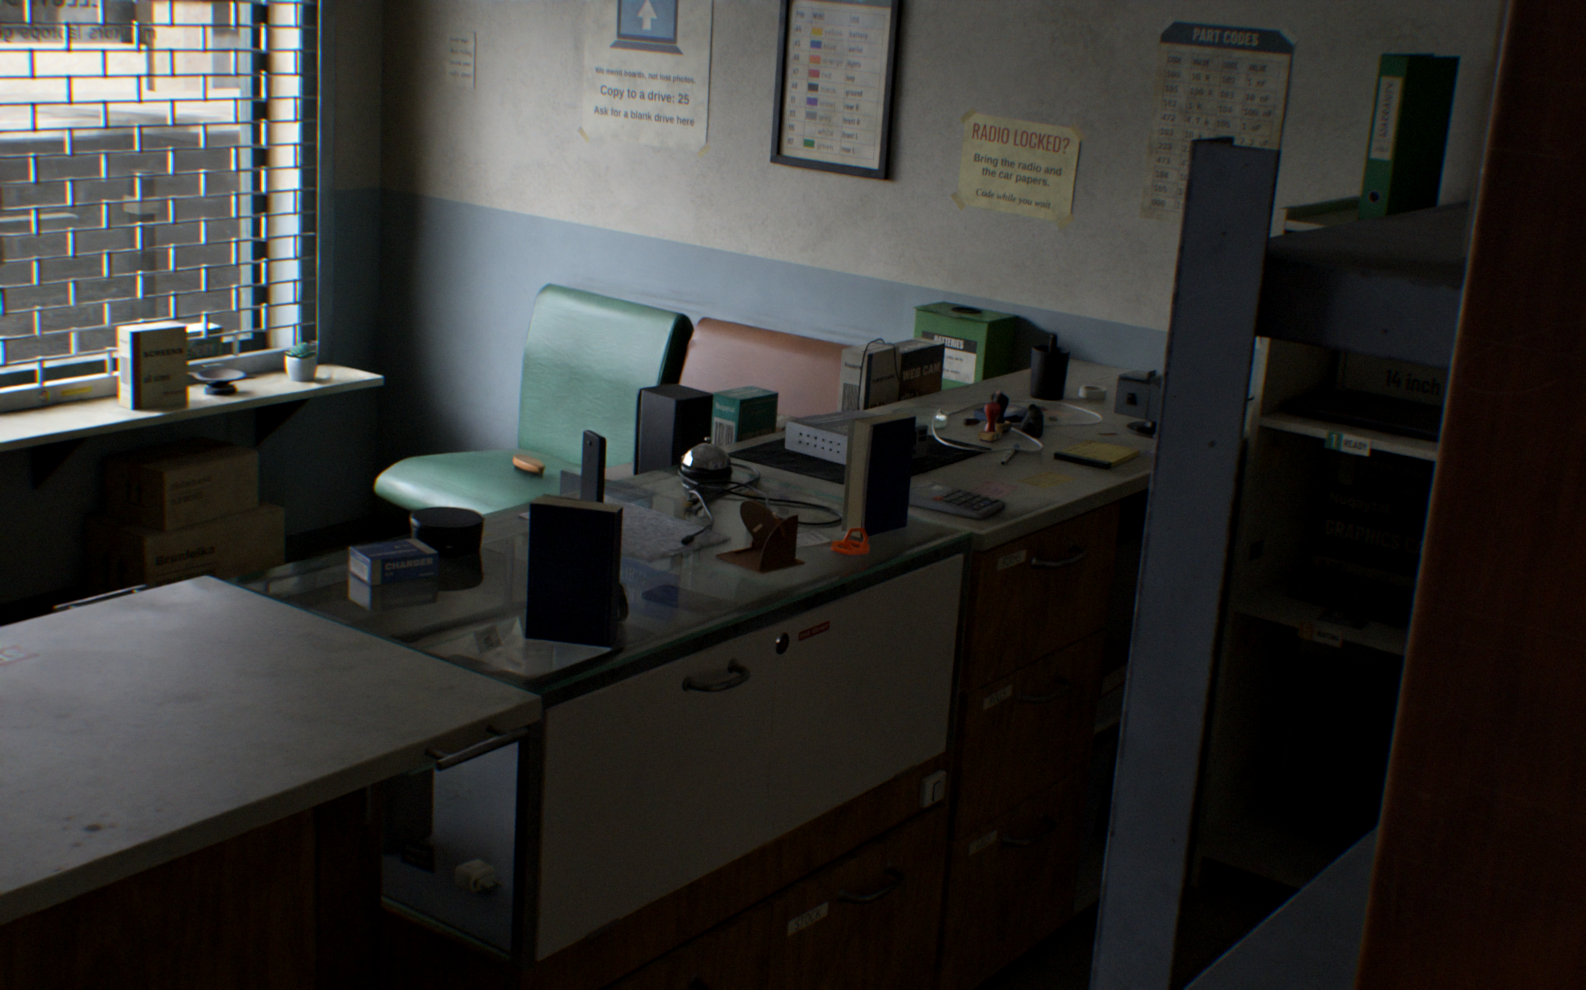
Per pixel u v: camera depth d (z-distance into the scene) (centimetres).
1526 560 52.2
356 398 593.4
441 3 556.4
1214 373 75.1
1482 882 54.4
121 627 248.2
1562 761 52.6
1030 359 466.4
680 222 520.3
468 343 573.4
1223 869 417.0
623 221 531.6
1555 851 53.1
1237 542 397.8
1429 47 400.5
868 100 479.2
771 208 502.4
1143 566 78.3
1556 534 51.6
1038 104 453.7
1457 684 53.9
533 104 543.0
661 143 519.1
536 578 252.2
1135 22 436.4
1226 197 73.6
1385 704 399.4
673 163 518.3
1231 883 416.4
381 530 607.4
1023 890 355.6
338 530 597.0
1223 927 400.5
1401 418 387.1
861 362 402.6
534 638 254.1
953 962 339.1
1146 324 447.5
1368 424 384.4
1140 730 79.7
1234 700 411.6
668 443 362.5
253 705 227.2
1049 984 373.2
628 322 515.6
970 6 459.5
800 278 501.0
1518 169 50.6
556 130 539.8
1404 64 370.8
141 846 192.2
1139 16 435.6
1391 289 71.9
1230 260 74.0
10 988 218.4
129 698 226.6
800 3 485.8
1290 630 429.8
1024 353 467.1
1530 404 51.4
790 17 488.2
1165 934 80.6
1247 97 424.2
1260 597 405.0
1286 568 420.0
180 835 195.8
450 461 511.5
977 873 339.4
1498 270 51.3
